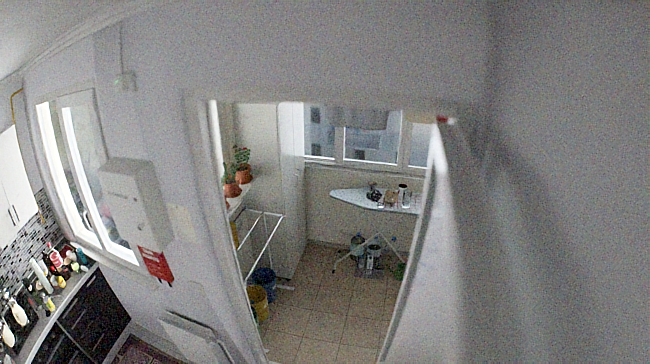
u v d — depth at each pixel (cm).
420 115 230.6
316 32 77.2
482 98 74.6
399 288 291.1
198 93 97.2
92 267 177.3
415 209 261.1
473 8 63.1
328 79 83.1
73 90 111.5
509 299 26.5
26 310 105.5
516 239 52.1
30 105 127.0
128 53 91.7
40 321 109.7
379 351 226.1
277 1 74.6
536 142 46.9
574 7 24.9
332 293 288.6
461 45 69.4
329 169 298.1
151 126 105.0
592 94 25.8
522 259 47.2
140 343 209.1
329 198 319.9
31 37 51.0
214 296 148.9
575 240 29.4
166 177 115.3
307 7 74.0
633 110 16.0
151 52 89.8
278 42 80.7
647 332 6.4
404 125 265.5
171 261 144.1
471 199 46.5
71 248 189.2
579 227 28.9
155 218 117.4
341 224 332.3
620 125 19.4
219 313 157.5
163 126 103.6
